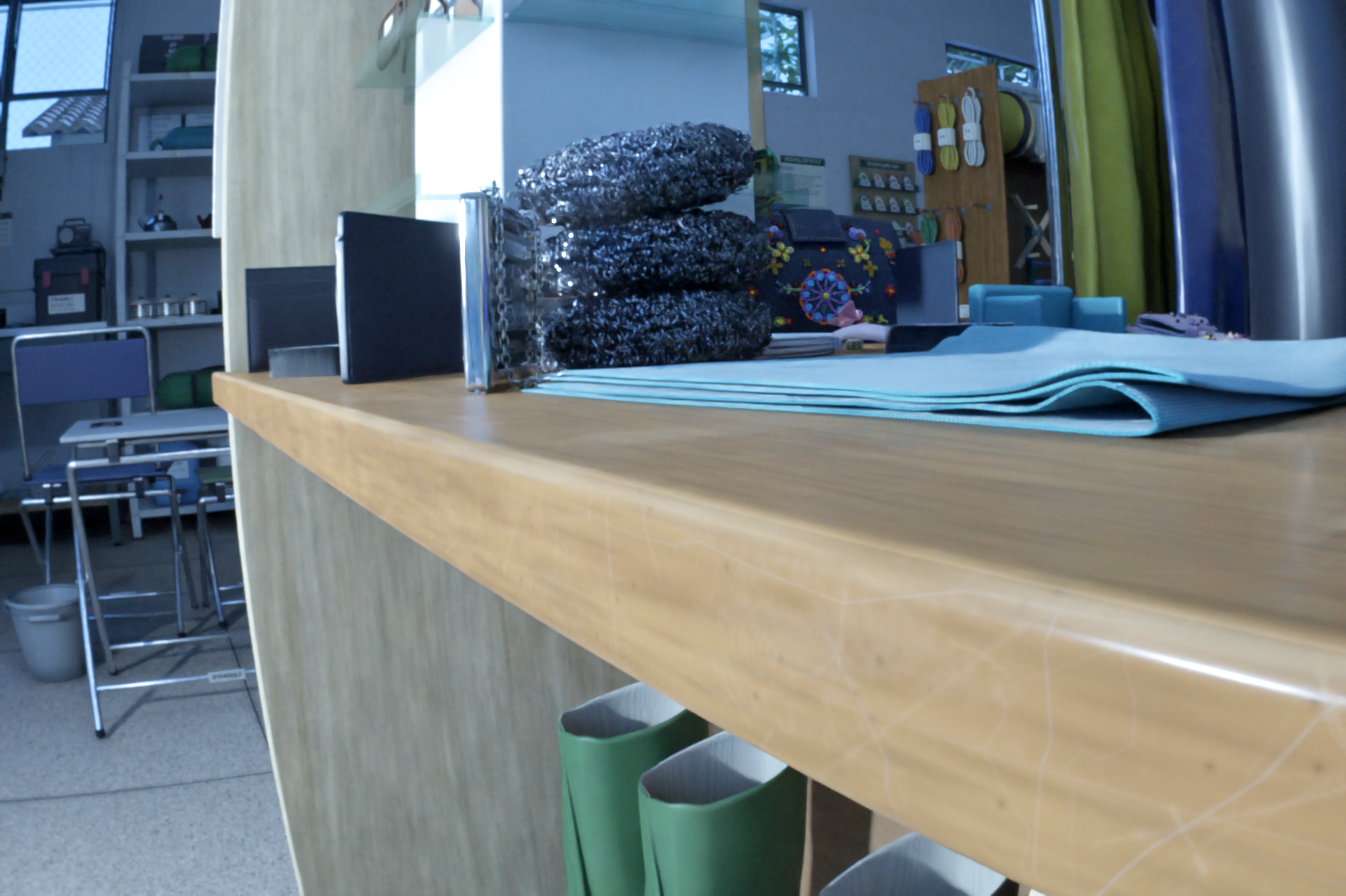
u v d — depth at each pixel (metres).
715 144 0.373
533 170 0.385
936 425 0.170
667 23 0.609
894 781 0.079
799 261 0.775
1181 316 0.415
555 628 0.141
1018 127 3.259
